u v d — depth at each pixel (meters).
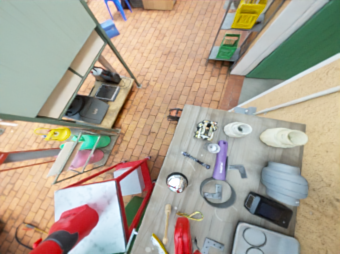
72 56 0.574
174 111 1.025
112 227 0.438
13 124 1.425
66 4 0.483
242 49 1.198
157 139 1.214
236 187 0.306
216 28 1.523
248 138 0.335
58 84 0.576
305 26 0.700
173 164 0.339
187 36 1.540
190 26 1.581
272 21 0.763
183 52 1.478
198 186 0.317
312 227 0.247
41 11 0.423
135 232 0.364
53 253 0.300
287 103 0.403
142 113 1.313
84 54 0.648
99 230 0.440
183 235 0.209
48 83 0.518
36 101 0.500
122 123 1.307
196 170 0.328
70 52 0.559
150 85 1.401
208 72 1.360
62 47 0.522
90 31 0.616
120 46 1.623
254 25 0.900
